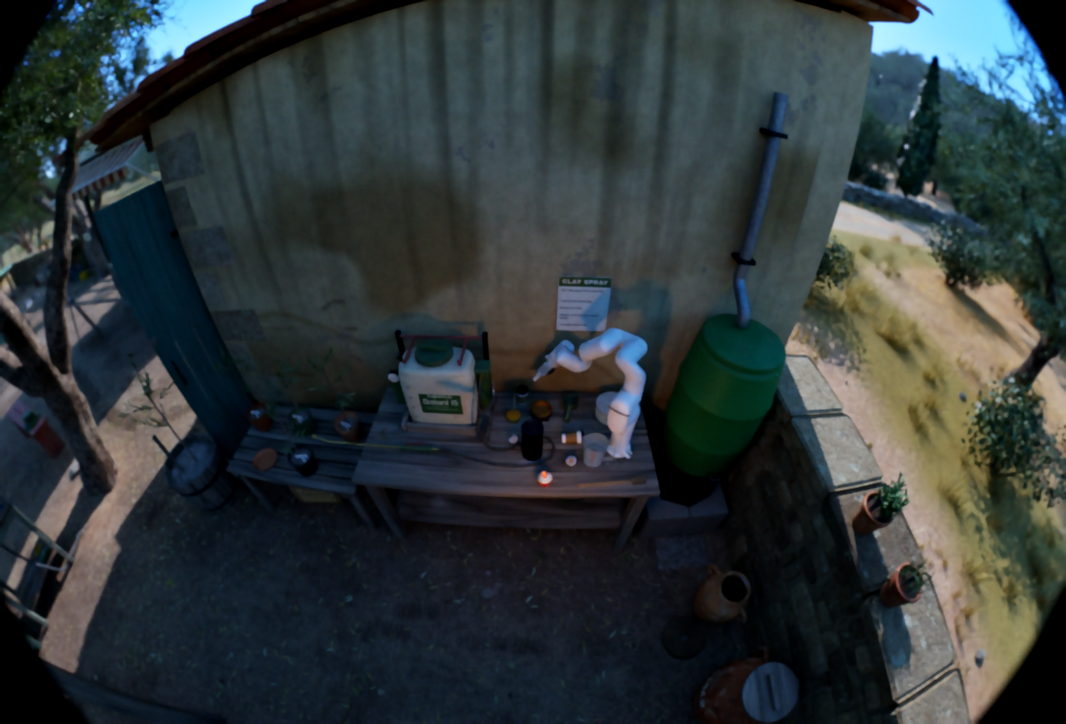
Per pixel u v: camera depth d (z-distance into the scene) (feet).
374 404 7.539
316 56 3.641
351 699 4.358
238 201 4.837
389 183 4.810
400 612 5.824
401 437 6.198
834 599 3.407
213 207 4.850
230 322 6.287
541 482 5.453
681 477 6.478
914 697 1.636
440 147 4.521
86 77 2.098
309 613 5.522
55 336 4.927
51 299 4.715
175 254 5.586
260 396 7.582
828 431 4.909
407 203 4.997
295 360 6.866
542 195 4.922
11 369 3.657
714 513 6.628
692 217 4.998
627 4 3.320
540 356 6.628
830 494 4.132
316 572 6.229
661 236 5.208
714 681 3.768
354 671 4.793
